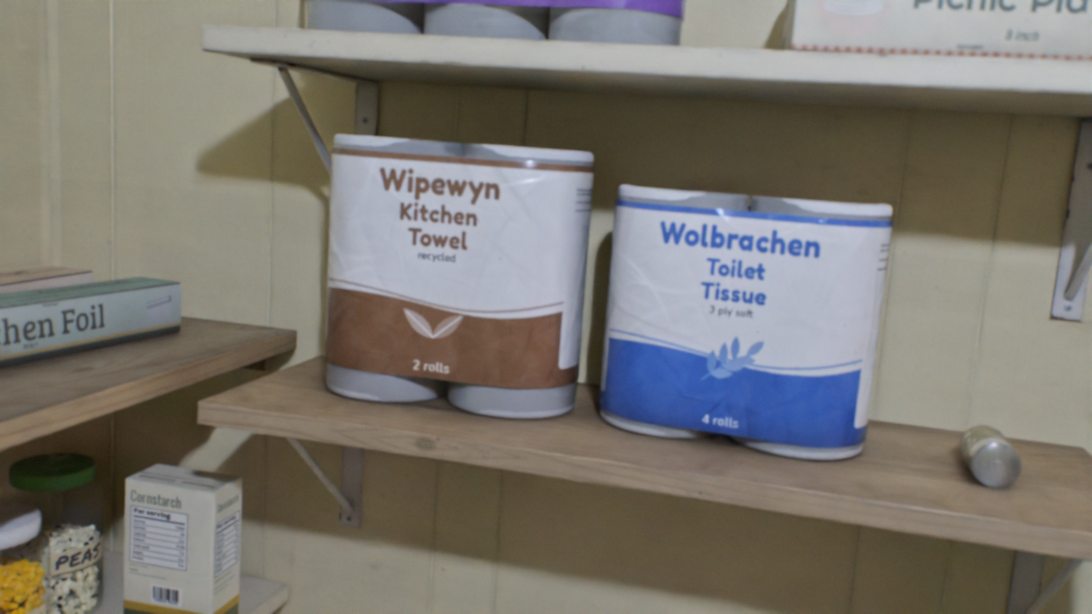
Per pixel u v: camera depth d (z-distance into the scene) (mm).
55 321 845
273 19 1016
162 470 987
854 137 890
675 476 726
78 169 1098
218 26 769
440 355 832
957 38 649
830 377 759
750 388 776
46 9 1076
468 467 1029
